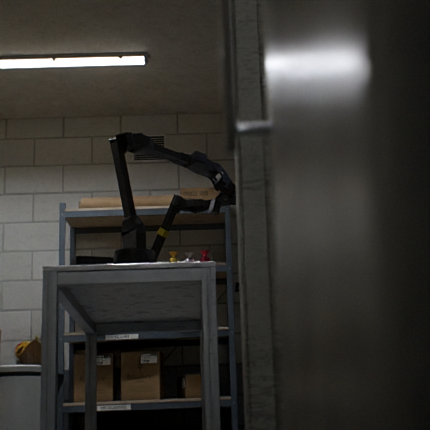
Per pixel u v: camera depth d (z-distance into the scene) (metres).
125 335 5.999
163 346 6.446
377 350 0.337
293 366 0.717
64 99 6.557
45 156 6.814
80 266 2.727
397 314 0.326
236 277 6.618
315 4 0.497
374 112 0.347
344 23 0.394
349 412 0.415
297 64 0.608
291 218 0.693
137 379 6.016
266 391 2.095
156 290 3.095
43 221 6.690
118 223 6.577
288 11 0.664
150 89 6.443
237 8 2.337
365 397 0.368
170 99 6.637
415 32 0.352
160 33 5.600
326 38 0.455
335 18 0.421
